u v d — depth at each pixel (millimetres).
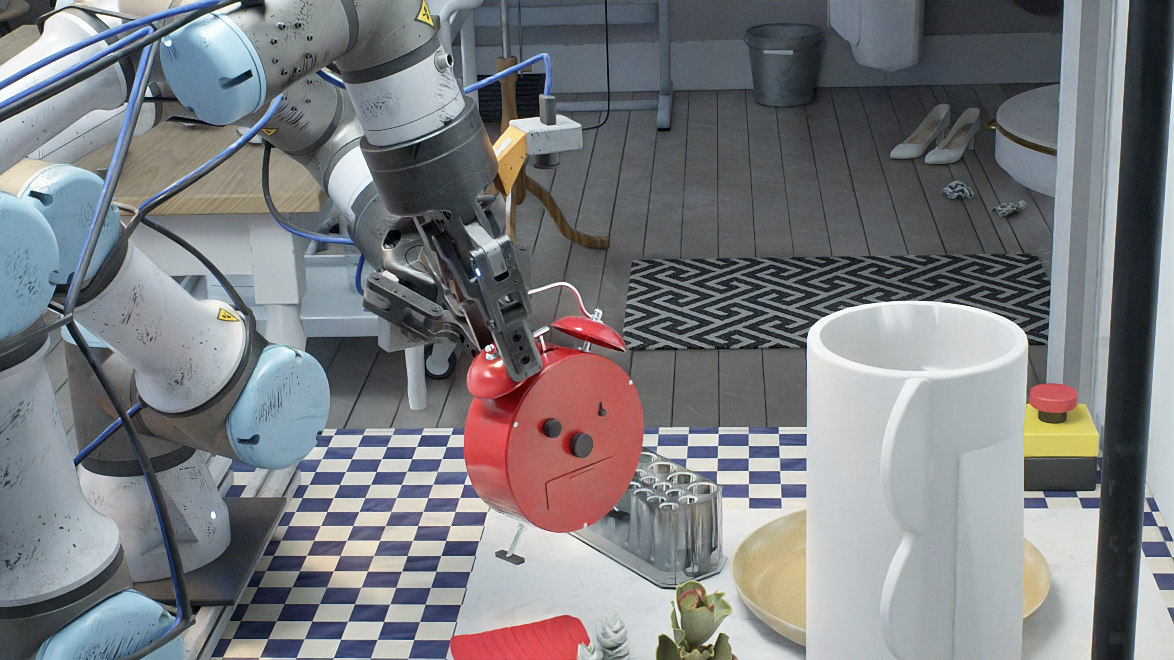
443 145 1151
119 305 1292
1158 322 1630
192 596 1472
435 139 1148
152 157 2732
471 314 1256
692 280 4499
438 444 1820
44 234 967
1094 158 2798
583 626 1420
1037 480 1673
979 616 1178
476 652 1386
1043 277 4429
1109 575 821
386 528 1655
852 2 5595
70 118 1109
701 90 6305
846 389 1152
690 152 5585
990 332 1219
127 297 1292
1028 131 5081
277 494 1662
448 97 1156
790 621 1462
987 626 1186
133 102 1056
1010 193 5082
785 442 1795
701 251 4716
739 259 4632
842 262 4583
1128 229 770
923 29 6210
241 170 2649
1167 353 1596
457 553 1605
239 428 1380
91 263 1240
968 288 4377
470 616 1501
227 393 1370
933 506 1155
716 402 3811
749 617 1484
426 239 1215
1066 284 2874
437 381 3971
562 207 5111
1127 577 820
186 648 1409
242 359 1373
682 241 4796
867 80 6263
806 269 4544
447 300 1319
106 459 1485
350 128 1418
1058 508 1644
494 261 1151
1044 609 1479
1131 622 828
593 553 1595
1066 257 2871
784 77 6015
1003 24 6189
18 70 1089
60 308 993
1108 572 821
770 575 1533
